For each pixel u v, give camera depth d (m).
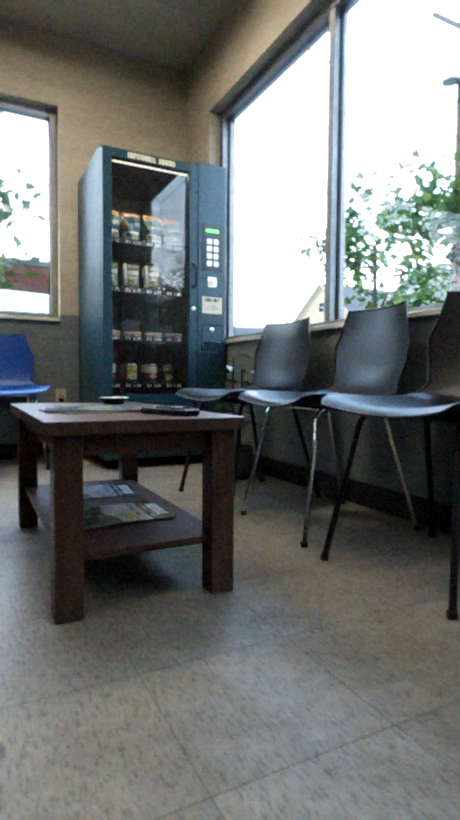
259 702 0.839
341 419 2.298
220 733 0.764
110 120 3.563
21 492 1.801
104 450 1.144
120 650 0.997
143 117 3.666
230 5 3.105
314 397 1.640
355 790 0.660
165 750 0.728
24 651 0.990
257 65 2.953
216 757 0.716
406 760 0.713
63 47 3.403
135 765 0.699
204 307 3.191
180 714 0.807
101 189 2.894
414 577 1.383
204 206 3.158
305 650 1.003
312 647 1.014
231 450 1.265
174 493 2.390
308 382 2.515
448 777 0.683
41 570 1.412
